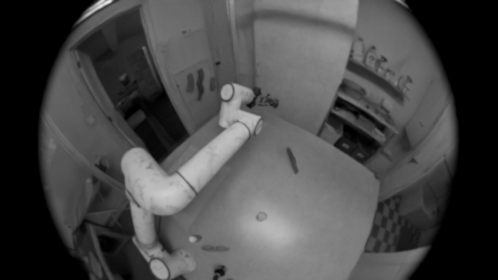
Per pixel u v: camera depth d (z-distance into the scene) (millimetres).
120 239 710
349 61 861
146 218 248
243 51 1063
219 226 506
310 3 335
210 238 464
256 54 910
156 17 492
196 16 803
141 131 2093
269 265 370
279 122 925
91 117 446
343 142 1305
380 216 814
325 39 493
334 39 452
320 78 733
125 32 988
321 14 364
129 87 2406
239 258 401
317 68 692
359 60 697
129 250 656
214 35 1049
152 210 179
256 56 926
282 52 767
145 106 2805
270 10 520
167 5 462
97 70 1146
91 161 535
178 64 1078
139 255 669
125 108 2578
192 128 1774
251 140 828
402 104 573
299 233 460
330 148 754
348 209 484
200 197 598
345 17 277
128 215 1008
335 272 263
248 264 380
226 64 1321
